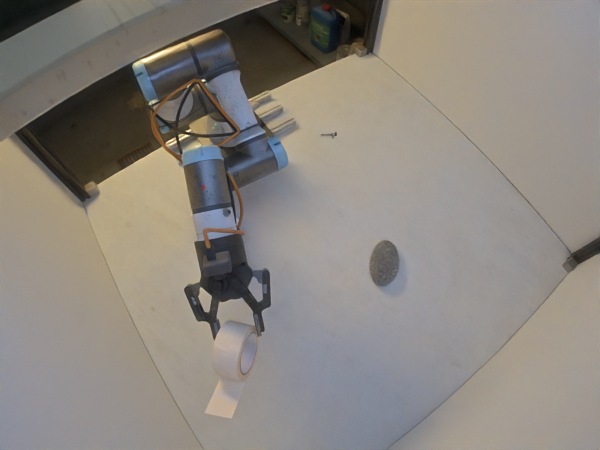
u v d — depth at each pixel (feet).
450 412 2.021
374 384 2.365
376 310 2.581
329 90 3.467
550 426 1.077
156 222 2.866
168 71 1.749
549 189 2.673
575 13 1.712
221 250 1.661
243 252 1.753
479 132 3.074
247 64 7.453
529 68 2.239
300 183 3.016
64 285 1.721
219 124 2.870
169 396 2.270
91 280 2.172
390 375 2.389
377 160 3.118
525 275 2.680
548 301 2.492
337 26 6.067
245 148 1.974
